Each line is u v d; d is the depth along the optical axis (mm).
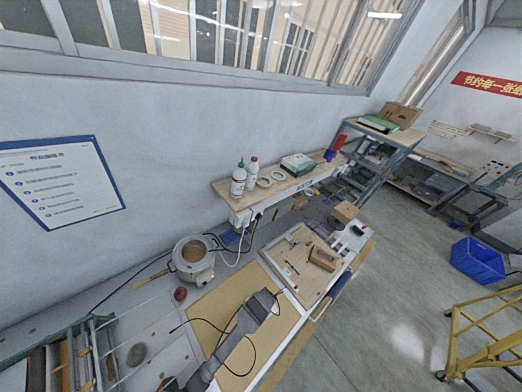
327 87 1154
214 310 883
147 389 653
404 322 1796
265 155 1120
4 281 594
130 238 830
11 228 517
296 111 1045
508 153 2962
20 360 552
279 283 1051
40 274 659
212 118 717
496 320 2011
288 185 1070
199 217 1078
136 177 665
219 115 729
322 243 1337
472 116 3129
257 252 1183
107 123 509
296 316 933
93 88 448
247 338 823
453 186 3130
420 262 2466
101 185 598
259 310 575
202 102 650
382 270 2237
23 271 613
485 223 3157
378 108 1965
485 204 3141
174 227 985
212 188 987
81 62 431
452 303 2069
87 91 444
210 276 932
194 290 935
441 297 2102
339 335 1597
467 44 2824
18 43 386
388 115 1658
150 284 917
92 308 799
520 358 1617
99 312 793
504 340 1284
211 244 997
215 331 820
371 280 2096
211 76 646
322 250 1156
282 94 885
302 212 1584
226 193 903
